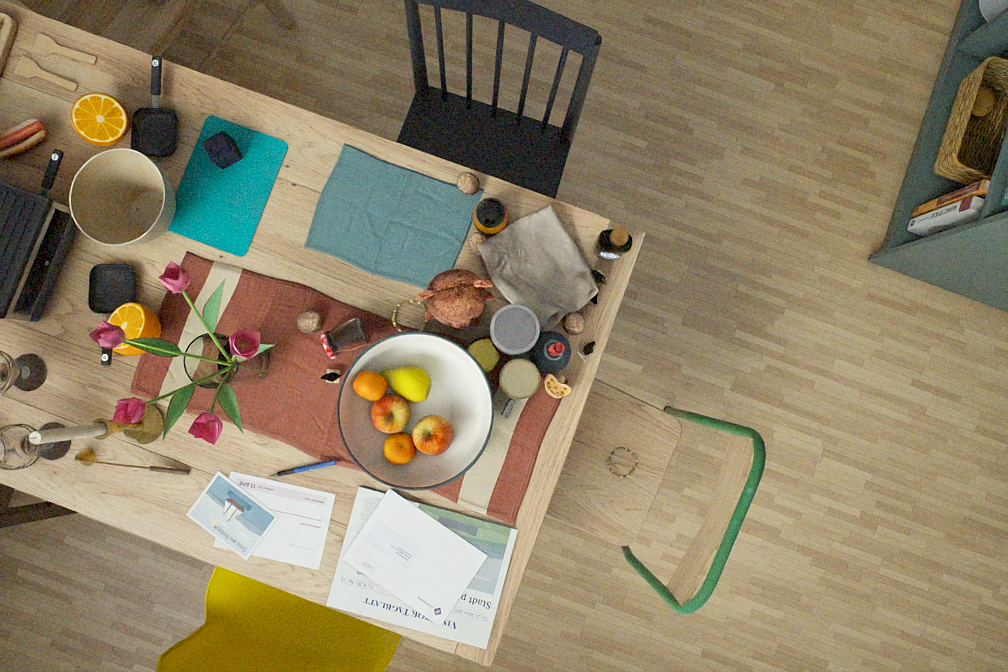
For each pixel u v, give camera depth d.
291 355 1.360
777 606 2.056
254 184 1.381
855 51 2.170
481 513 1.341
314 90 2.155
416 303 1.369
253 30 2.167
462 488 1.344
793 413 2.094
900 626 2.053
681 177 2.141
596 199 2.135
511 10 1.290
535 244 1.374
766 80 2.163
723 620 2.053
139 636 2.043
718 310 2.114
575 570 2.061
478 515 1.342
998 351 2.109
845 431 2.091
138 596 2.051
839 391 2.099
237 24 1.955
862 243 2.129
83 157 1.386
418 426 1.282
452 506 1.343
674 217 2.133
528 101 2.155
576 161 2.143
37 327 1.363
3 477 1.343
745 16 2.176
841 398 2.098
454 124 1.684
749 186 2.140
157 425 1.342
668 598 1.345
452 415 1.345
